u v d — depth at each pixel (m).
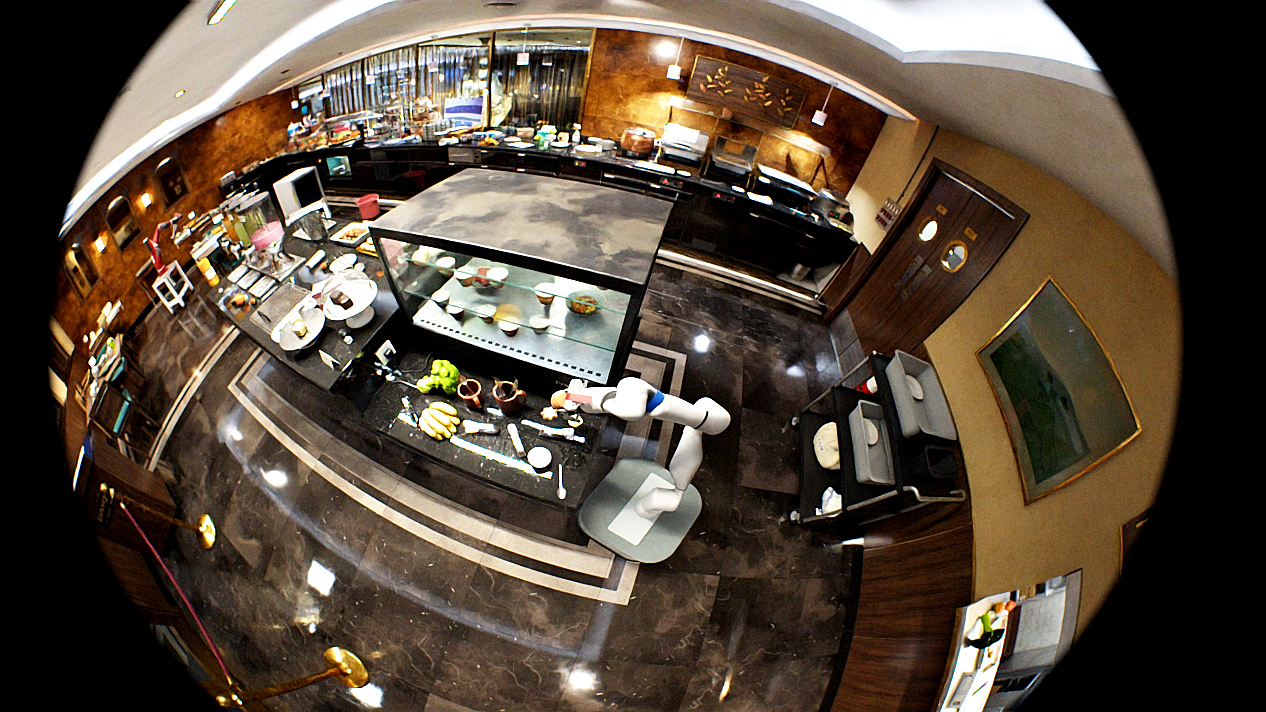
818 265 3.271
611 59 2.334
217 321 1.629
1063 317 0.446
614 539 1.162
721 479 1.699
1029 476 0.470
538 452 0.986
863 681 0.527
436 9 1.033
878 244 2.189
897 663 0.466
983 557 0.500
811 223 2.530
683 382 2.144
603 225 0.859
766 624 1.079
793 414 2.084
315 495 1.149
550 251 0.736
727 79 2.248
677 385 2.120
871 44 0.646
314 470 1.244
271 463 1.147
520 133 2.959
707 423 0.824
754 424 1.988
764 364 2.373
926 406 1.184
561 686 0.780
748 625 1.082
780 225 2.654
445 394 1.123
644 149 2.750
